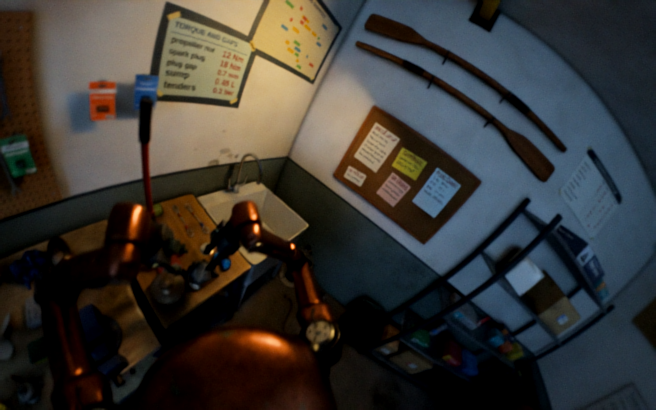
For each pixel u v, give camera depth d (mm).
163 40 346
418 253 1256
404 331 1111
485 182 906
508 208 859
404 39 833
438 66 841
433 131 988
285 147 1455
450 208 1051
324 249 1681
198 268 551
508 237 892
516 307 917
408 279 1351
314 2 658
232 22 486
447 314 892
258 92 868
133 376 412
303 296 499
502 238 916
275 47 733
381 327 1336
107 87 268
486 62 685
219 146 894
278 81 921
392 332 1390
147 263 263
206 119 720
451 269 1154
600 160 405
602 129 350
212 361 197
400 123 1057
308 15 705
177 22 338
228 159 1014
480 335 877
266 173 1470
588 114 395
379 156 1191
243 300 1353
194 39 429
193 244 685
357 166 1288
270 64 792
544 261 758
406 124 1056
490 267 817
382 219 1325
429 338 1153
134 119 432
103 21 156
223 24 467
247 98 838
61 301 119
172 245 310
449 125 929
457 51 749
